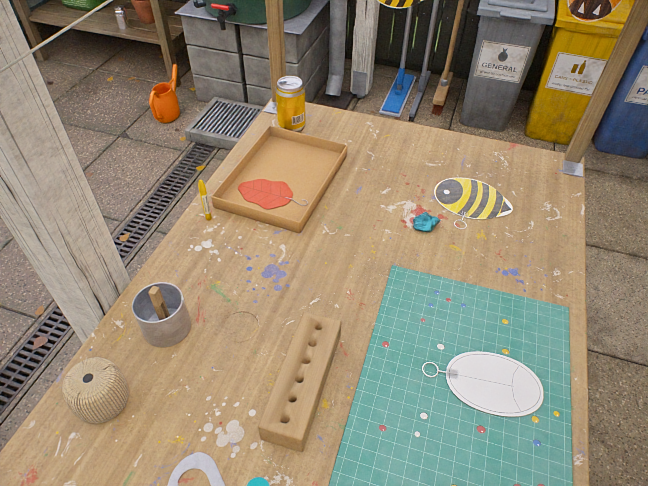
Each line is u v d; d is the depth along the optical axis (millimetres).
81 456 669
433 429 693
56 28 3207
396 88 2702
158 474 654
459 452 672
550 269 894
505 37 2139
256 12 2177
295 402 675
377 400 721
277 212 981
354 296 851
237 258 906
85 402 650
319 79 2661
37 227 725
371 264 899
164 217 2059
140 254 1920
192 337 794
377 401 720
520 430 693
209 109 2494
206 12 2310
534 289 864
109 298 892
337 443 683
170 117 2493
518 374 749
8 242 1961
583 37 2039
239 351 778
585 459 671
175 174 2260
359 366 762
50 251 765
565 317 820
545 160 1105
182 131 2463
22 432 690
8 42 579
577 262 906
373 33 2389
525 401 720
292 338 794
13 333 1679
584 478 655
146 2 2608
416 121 2537
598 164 2314
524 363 763
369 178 1059
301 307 834
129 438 685
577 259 911
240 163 1048
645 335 1694
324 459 669
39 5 2947
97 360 686
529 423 700
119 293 918
